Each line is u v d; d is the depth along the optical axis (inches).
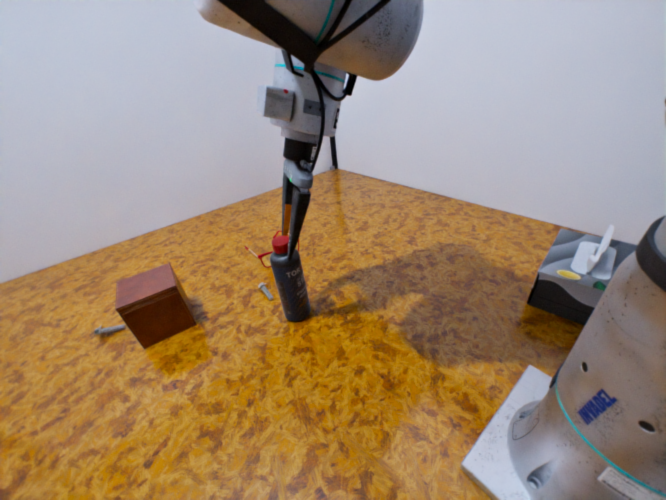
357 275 26.63
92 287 29.45
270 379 18.37
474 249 28.25
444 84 33.59
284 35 9.29
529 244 28.02
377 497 12.81
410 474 13.40
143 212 38.32
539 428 11.78
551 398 11.15
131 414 17.32
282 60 13.83
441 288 23.97
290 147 16.14
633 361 7.47
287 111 14.09
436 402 16.08
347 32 9.33
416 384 17.09
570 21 23.60
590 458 9.38
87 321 25.00
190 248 34.43
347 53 10.95
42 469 15.21
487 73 29.73
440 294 23.37
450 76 32.70
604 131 24.73
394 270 26.70
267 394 17.52
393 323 21.27
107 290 28.71
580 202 28.12
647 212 24.73
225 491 13.57
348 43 10.51
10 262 31.88
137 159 35.76
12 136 28.59
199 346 21.30
